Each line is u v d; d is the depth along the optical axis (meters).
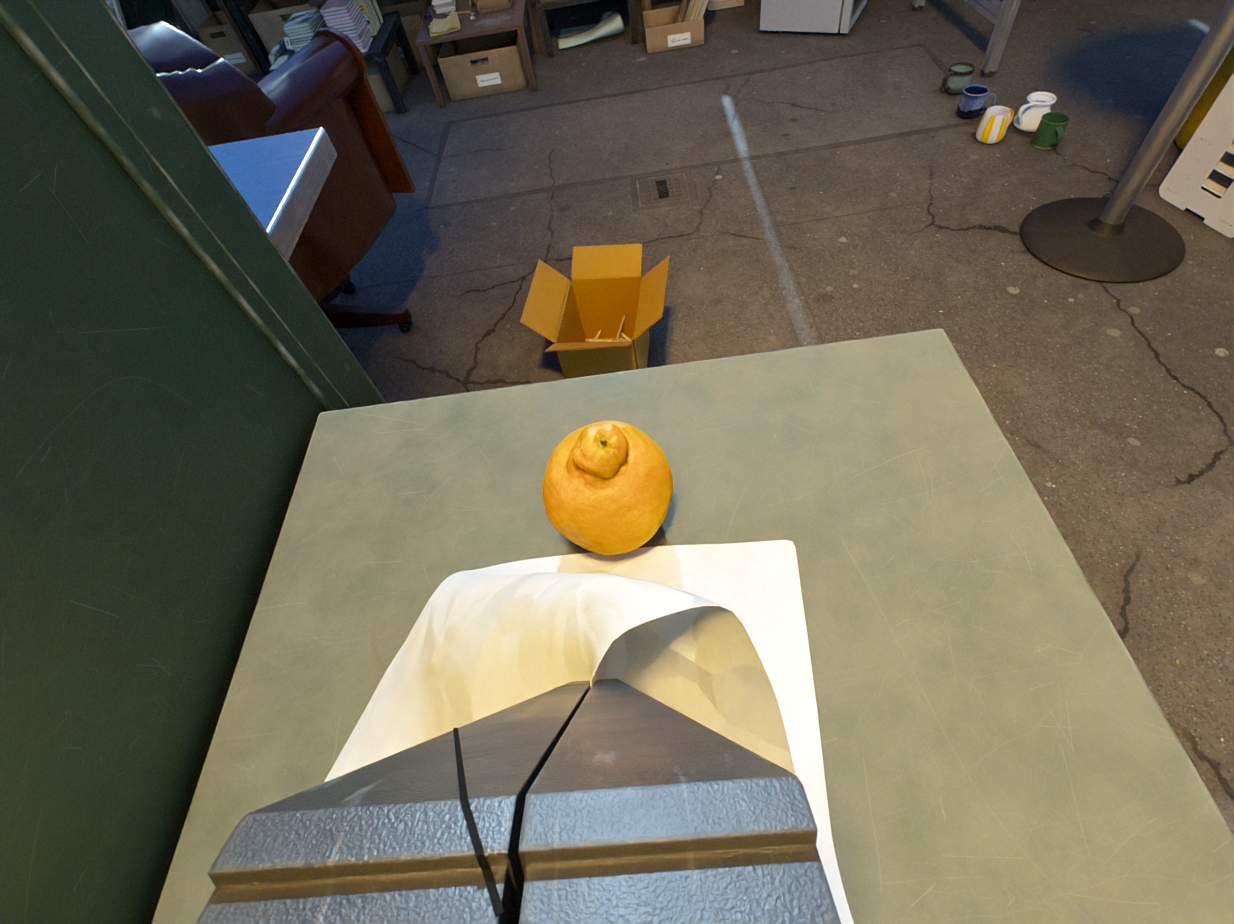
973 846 0.228
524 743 0.074
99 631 0.249
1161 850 0.220
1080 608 0.275
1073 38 2.560
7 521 0.220
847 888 0.225
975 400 0.352
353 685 0.297
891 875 0.226
